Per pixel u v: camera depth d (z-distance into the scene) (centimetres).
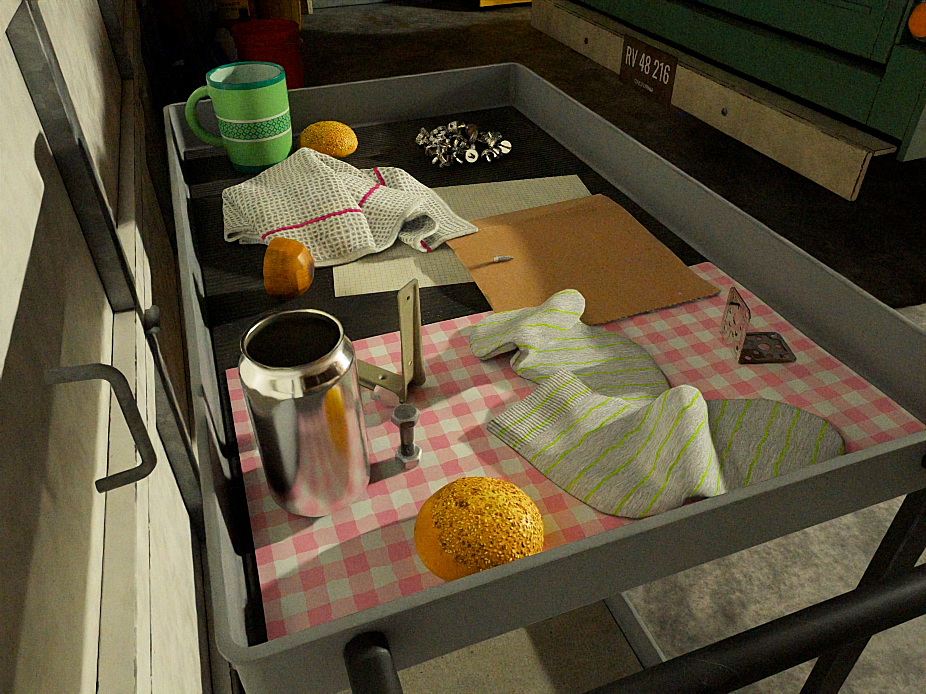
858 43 163.8
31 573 50.3
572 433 48.9
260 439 41.1
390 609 33.4
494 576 34.7
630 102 347.5
